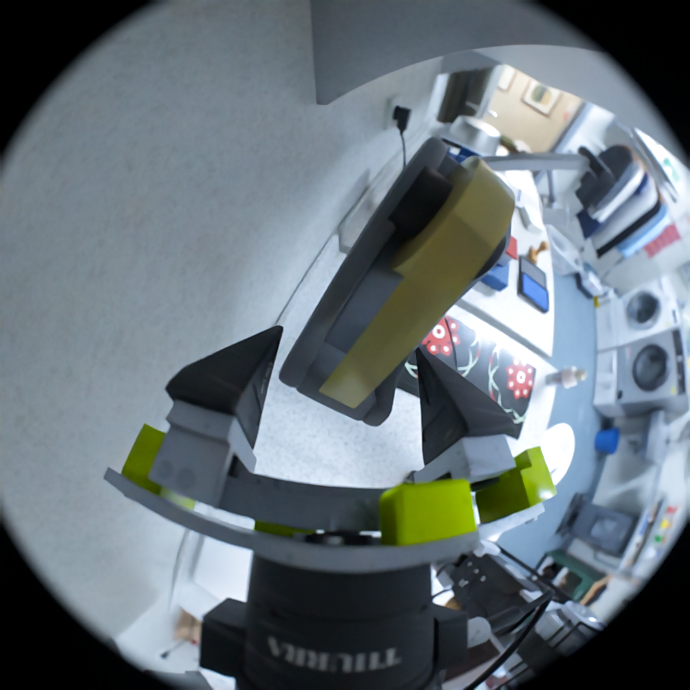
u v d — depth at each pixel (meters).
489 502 0.056
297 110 0.123
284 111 0.113
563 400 1.180
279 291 0.301
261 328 0.299
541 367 0.365
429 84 0.345
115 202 0.053
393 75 0.184
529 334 0.384
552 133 1.128
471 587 0.089
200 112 0.061
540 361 0.368
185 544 0.218
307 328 0.102
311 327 0.102
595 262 1.267
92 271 0.058
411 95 0.301
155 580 0.116
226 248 0.162
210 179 0.105
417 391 0.353
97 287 0.064
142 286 0.098
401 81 0.218
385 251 0.102
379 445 0.333
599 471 0.881
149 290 0.105
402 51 0.057
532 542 0.832
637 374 0.640
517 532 0.897
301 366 0.090
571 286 1.477
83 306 0.058
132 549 0.090
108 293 0.073
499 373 0.359
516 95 0.980
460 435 0.061
